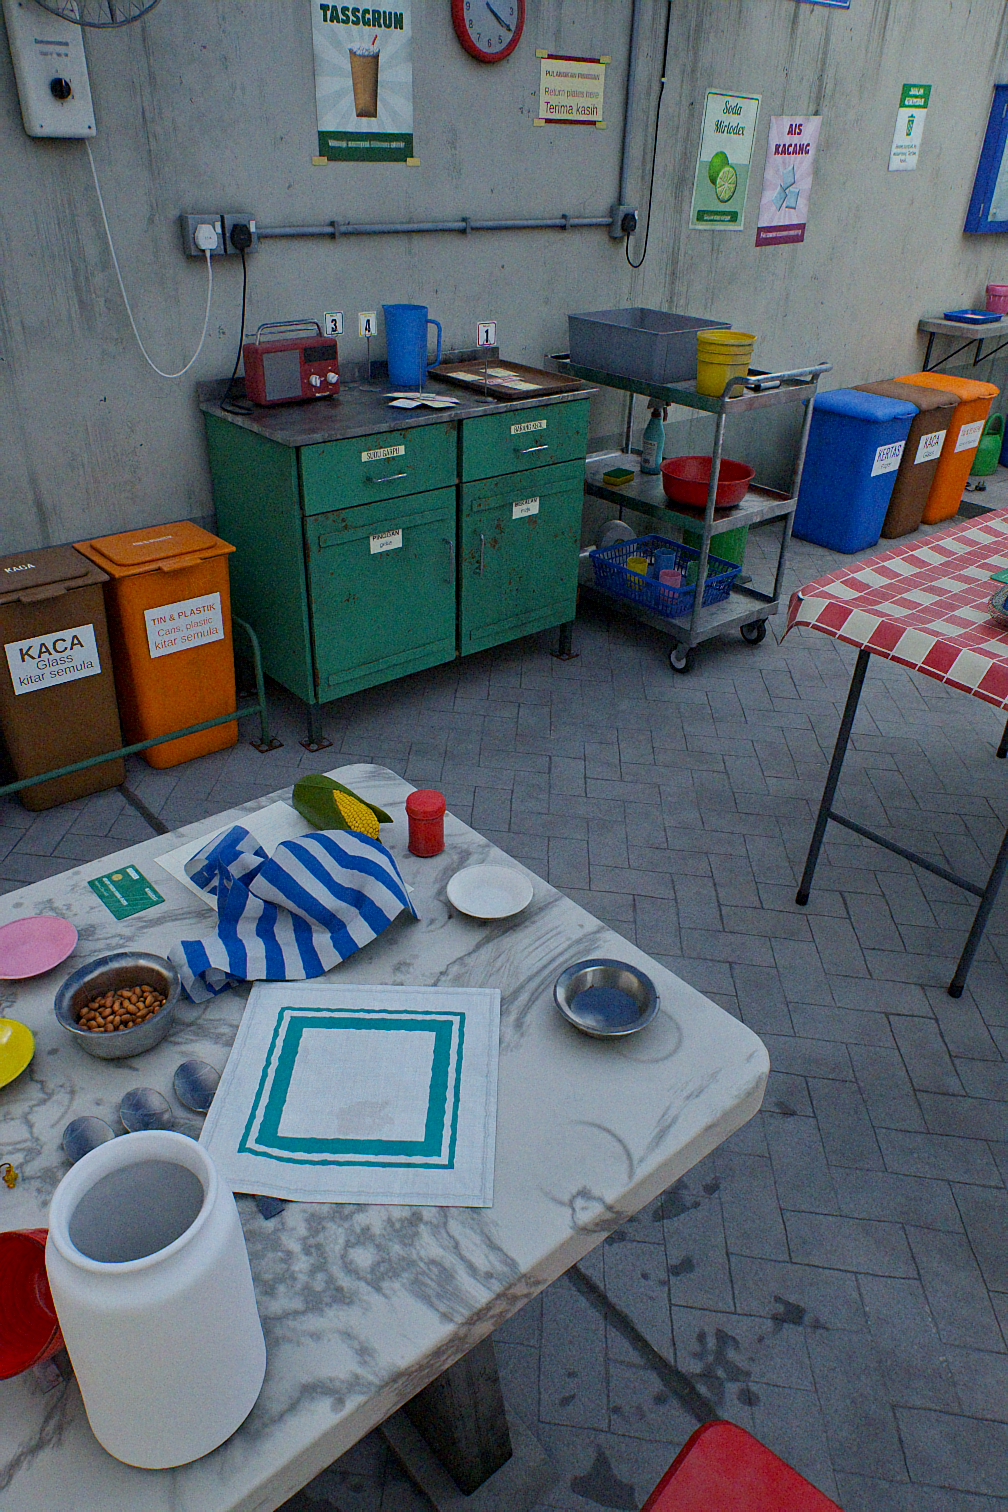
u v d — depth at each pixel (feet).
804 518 14.763
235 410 8.727
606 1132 2.949
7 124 7.329
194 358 8.705
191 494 9.355
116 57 7.594
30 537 8.589
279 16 8.202
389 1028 3.255
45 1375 2.324
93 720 8.479
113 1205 2.203
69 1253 1.884
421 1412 4.394
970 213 15.490
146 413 8.795
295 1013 3.297
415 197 9.598
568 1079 3.109
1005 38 14.427
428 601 9.641
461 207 9.953
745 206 12.450
